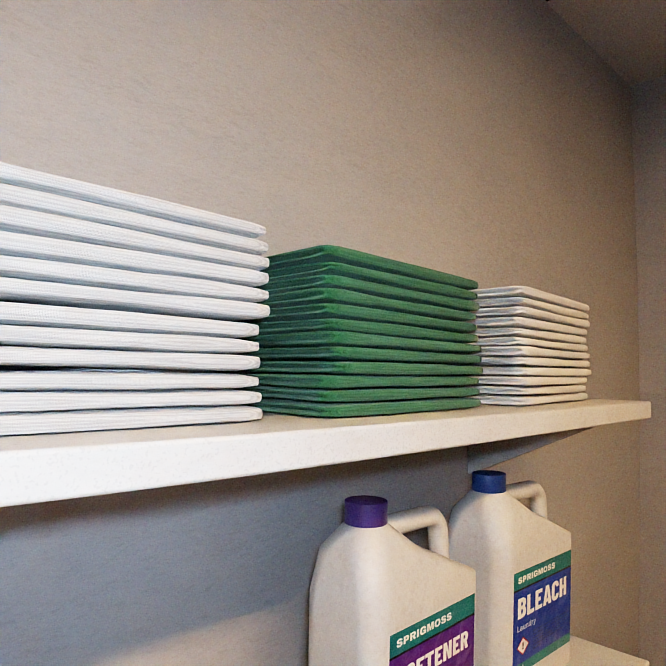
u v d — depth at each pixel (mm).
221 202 668
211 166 661
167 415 350
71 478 259
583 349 793
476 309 608
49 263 301
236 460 322
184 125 638
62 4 547
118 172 583
